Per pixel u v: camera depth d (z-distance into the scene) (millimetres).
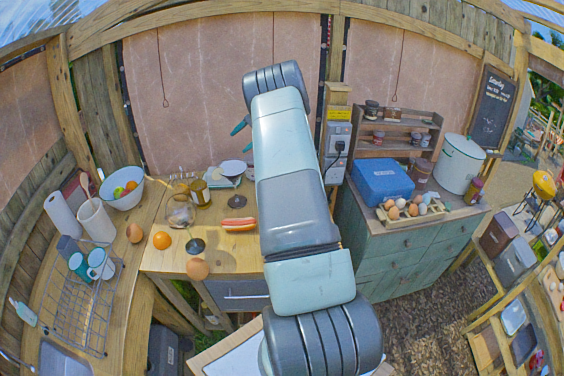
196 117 994
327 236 222
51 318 362
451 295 1396
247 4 676
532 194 1827
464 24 727
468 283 1450
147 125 967
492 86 912
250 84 328
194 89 910
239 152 1141
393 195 913
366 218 885
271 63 893
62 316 396
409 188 903
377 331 183
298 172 258
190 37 761
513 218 2010
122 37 634
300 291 202
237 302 848
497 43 763
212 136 1066
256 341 333
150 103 904
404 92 1027
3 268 234
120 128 891
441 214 855
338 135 923
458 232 990
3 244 280
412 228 846
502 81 885
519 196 2383
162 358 835
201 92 925
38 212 546
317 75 949
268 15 757
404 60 918
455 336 1103
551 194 1341
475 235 1873
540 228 1785
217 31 769
